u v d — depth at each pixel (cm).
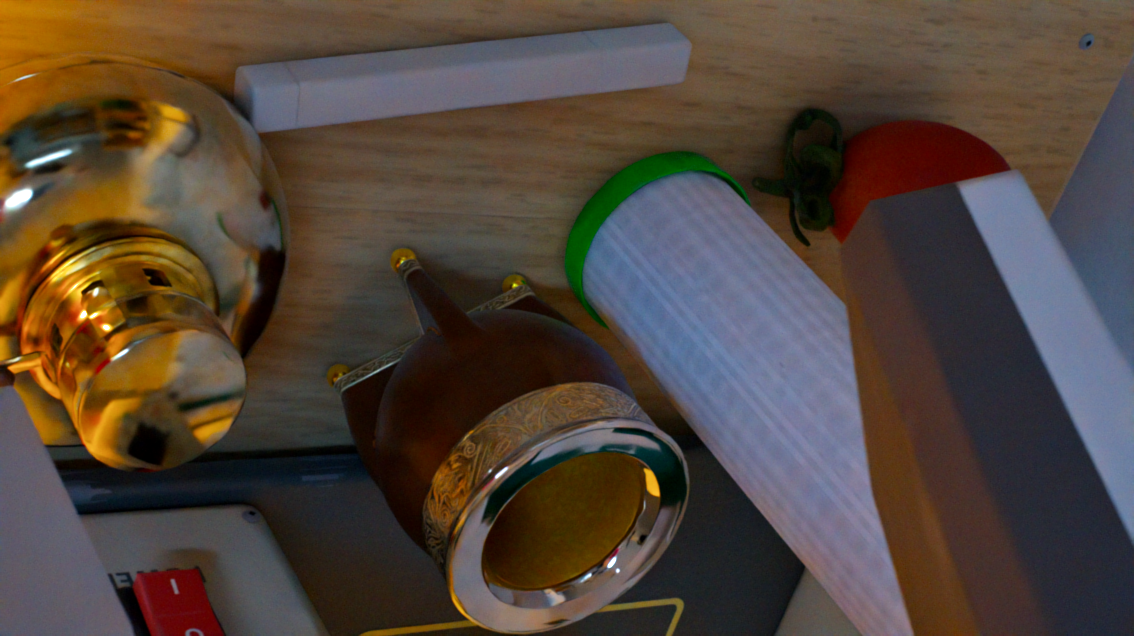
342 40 63.2
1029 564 7.5
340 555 72.3
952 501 8.1
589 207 71.5
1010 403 8.3
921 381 8.7
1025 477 7.9
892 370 8.9
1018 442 8.1
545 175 70.1
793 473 62.4
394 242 68.7
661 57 67.3
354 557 72.7
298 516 70.2
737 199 71.3
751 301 66.2
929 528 8.5
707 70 70.8
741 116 72.8
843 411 62.3
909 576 9.8
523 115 68.2
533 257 72.1
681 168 71.2
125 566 63.6
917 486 8.6
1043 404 8.3
